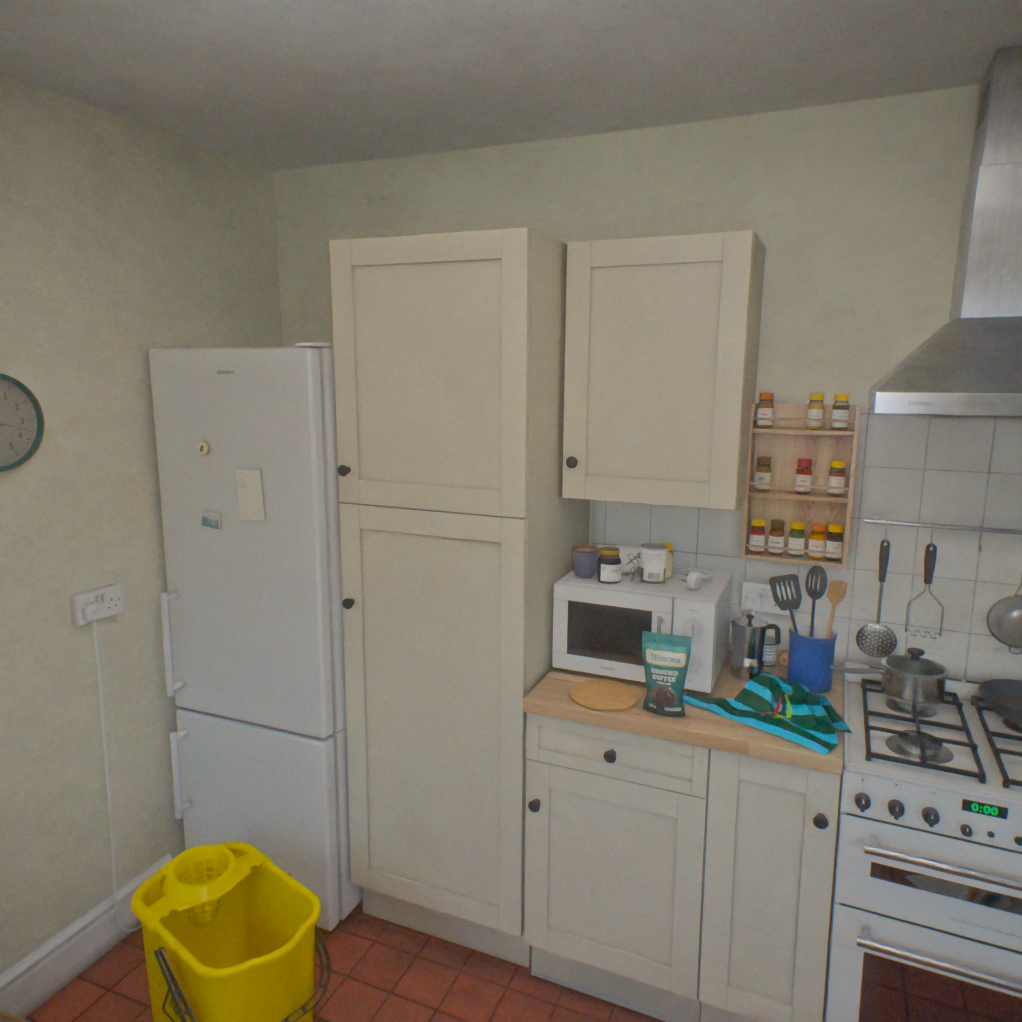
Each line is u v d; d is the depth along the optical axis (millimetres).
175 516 2413
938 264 2080
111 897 2433
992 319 1835
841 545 2231
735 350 2001
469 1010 2203
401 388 2135
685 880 2011
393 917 2535
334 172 2754
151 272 2394
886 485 2209
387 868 2437
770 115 2180
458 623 2187
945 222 2059
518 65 1845
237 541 2330
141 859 2540
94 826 2364
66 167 2122
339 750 2397
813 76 1918
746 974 1995
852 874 1834
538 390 2060
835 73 1900
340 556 2320
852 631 2310
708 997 2040
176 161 2453
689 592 2149
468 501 2101
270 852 2487
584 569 2266
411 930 2506
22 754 2134
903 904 1800
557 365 2182
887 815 1787
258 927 2214
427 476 2148
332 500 2262
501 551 2086
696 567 2464
